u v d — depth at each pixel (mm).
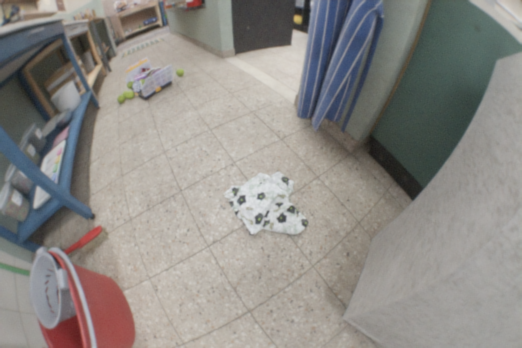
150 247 539
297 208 636
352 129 716
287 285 491
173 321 407
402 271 264
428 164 506
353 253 537
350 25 341
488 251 83
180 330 393
